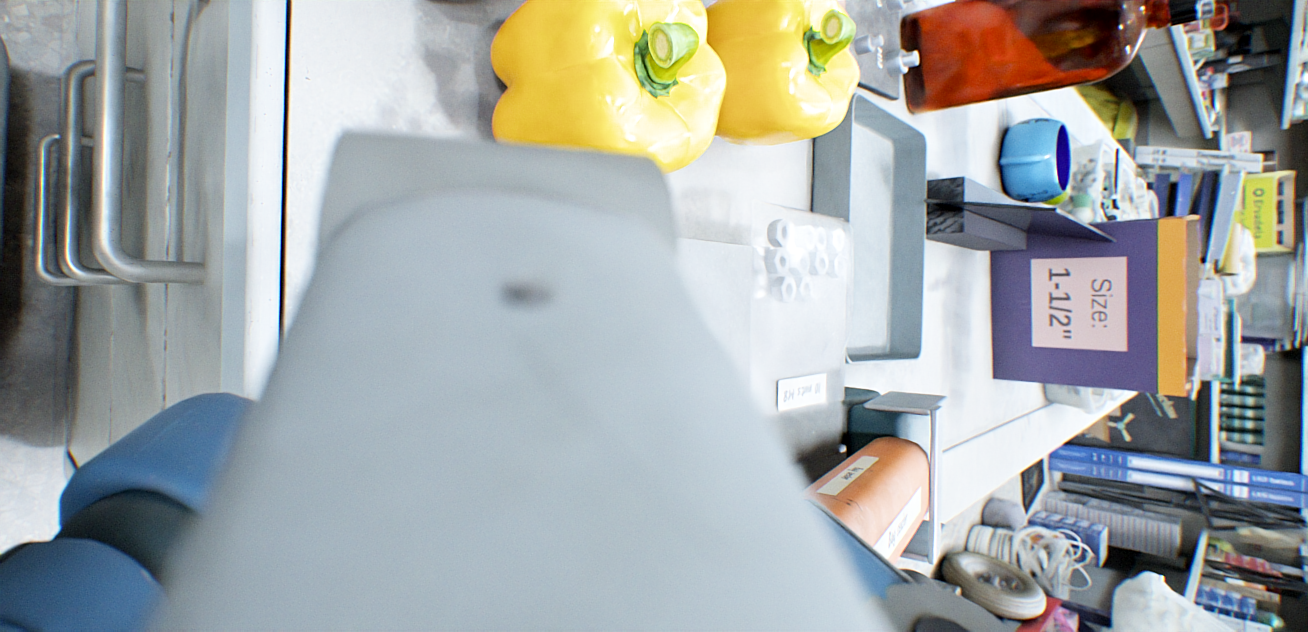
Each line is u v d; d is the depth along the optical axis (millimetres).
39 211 560
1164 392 698
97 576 73
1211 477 3870
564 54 230
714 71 259
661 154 241
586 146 236
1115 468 4160
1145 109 4448
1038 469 4133
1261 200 2204
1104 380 734
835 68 344
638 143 235
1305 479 3620
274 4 221
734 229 417
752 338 324
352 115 242
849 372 534
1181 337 682
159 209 363
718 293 304
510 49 249
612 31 225
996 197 647
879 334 570
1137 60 3740
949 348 704
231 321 229
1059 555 2918
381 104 250
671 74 244
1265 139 4026
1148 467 4056
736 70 321
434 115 266
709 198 398
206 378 281
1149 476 4053
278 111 222
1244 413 3875
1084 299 739
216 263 273
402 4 256
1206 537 3783
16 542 750
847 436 406
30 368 758
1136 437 4329
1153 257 692
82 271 385
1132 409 4344
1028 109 934
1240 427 3887
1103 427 3934
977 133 768
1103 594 3680
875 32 547
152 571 80
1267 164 3795
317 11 233
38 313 763
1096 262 728
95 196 261
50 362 771
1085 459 4260
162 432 93
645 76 245
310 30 231
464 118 276
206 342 282
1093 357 739
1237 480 3798
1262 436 3827
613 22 225
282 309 227
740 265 317
